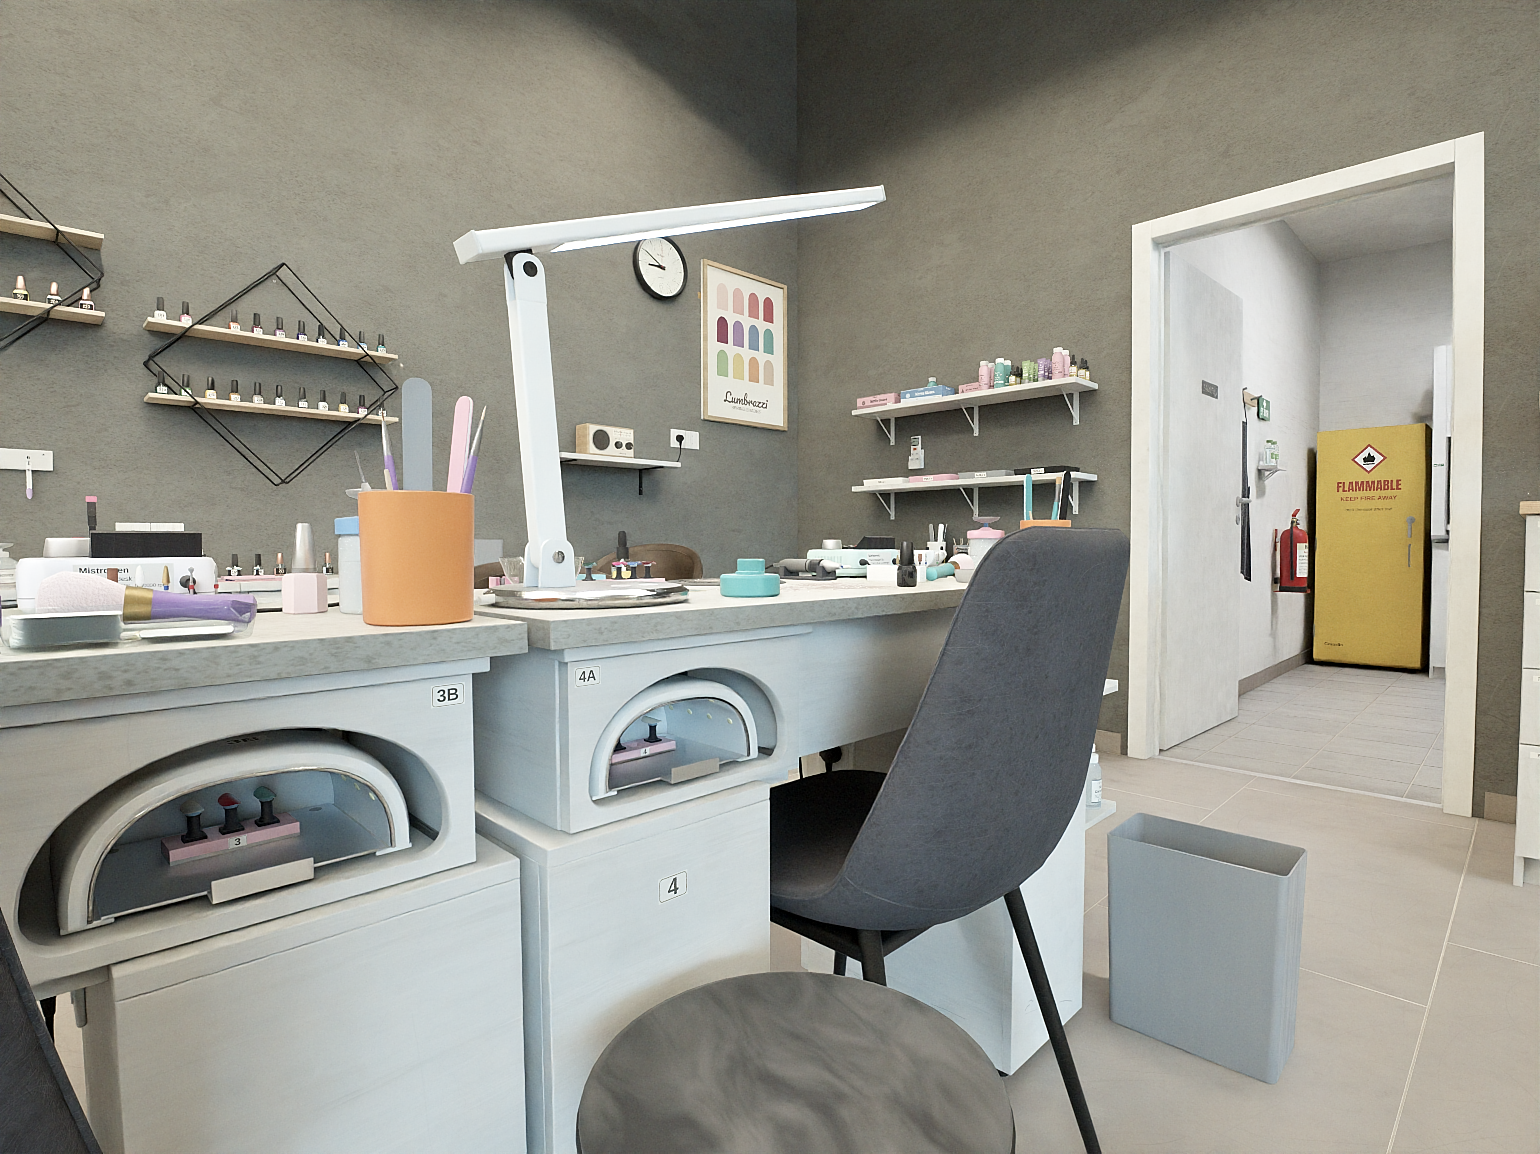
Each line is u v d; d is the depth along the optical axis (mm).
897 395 3707
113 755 457
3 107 2106
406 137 2875
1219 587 3596
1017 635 766
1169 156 2972
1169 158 2972
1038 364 3182
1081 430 3248
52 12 2170
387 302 2845
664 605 777
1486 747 2365
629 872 701
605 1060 592
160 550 695
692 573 3232
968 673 753
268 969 502
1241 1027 1236
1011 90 3424
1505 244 2302
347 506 2766
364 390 2797
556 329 3328
